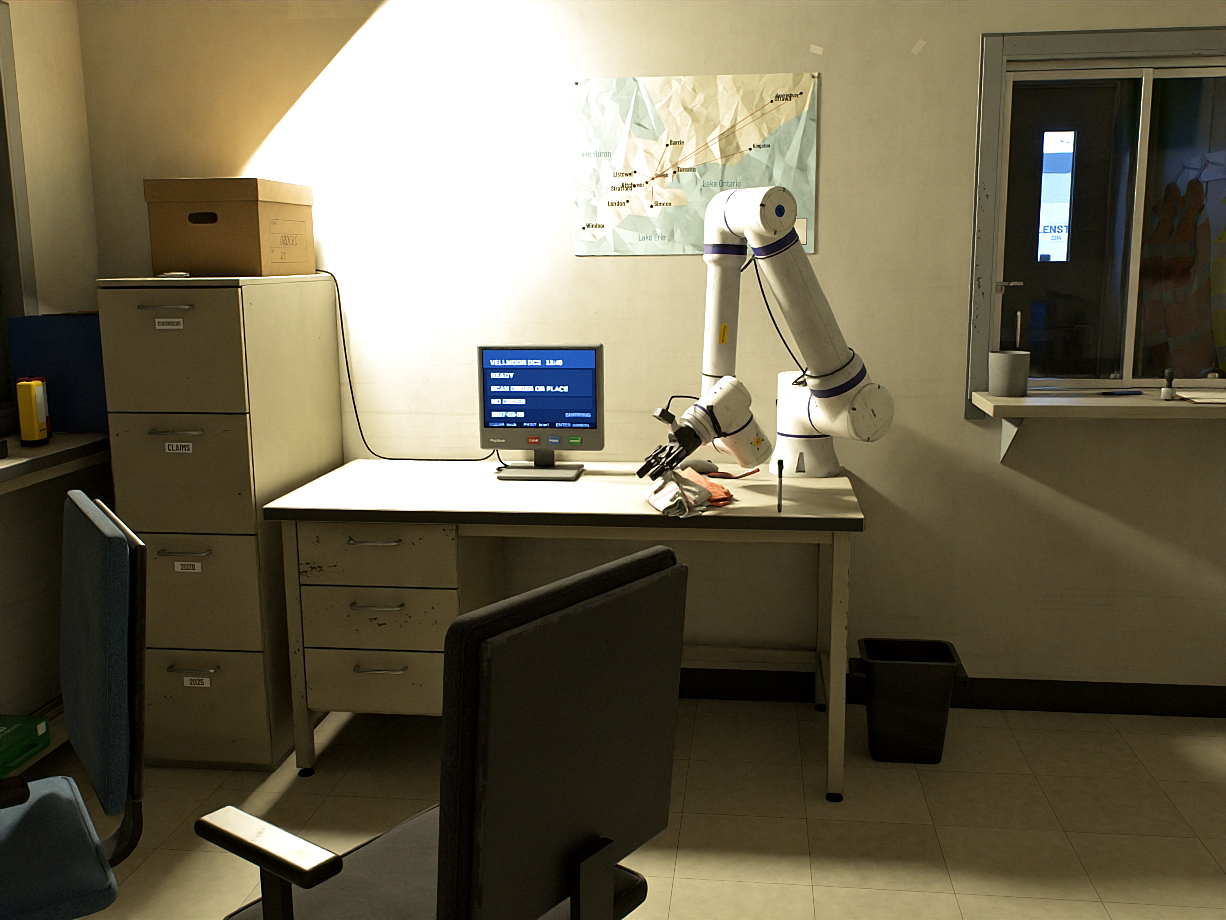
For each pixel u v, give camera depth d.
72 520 1.880
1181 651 3.382
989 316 3.270
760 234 2.823
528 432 3.272
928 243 3.266
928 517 3.403
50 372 3.112
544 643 1.318
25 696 3.237
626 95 3.293
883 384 3.351
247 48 3.402
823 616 3.420
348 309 3.504
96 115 3.493
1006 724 3.366
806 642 3.515
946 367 3.321
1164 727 3.335
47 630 3.334
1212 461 3.277
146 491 2.973
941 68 3.181
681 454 2.778
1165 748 3.194
